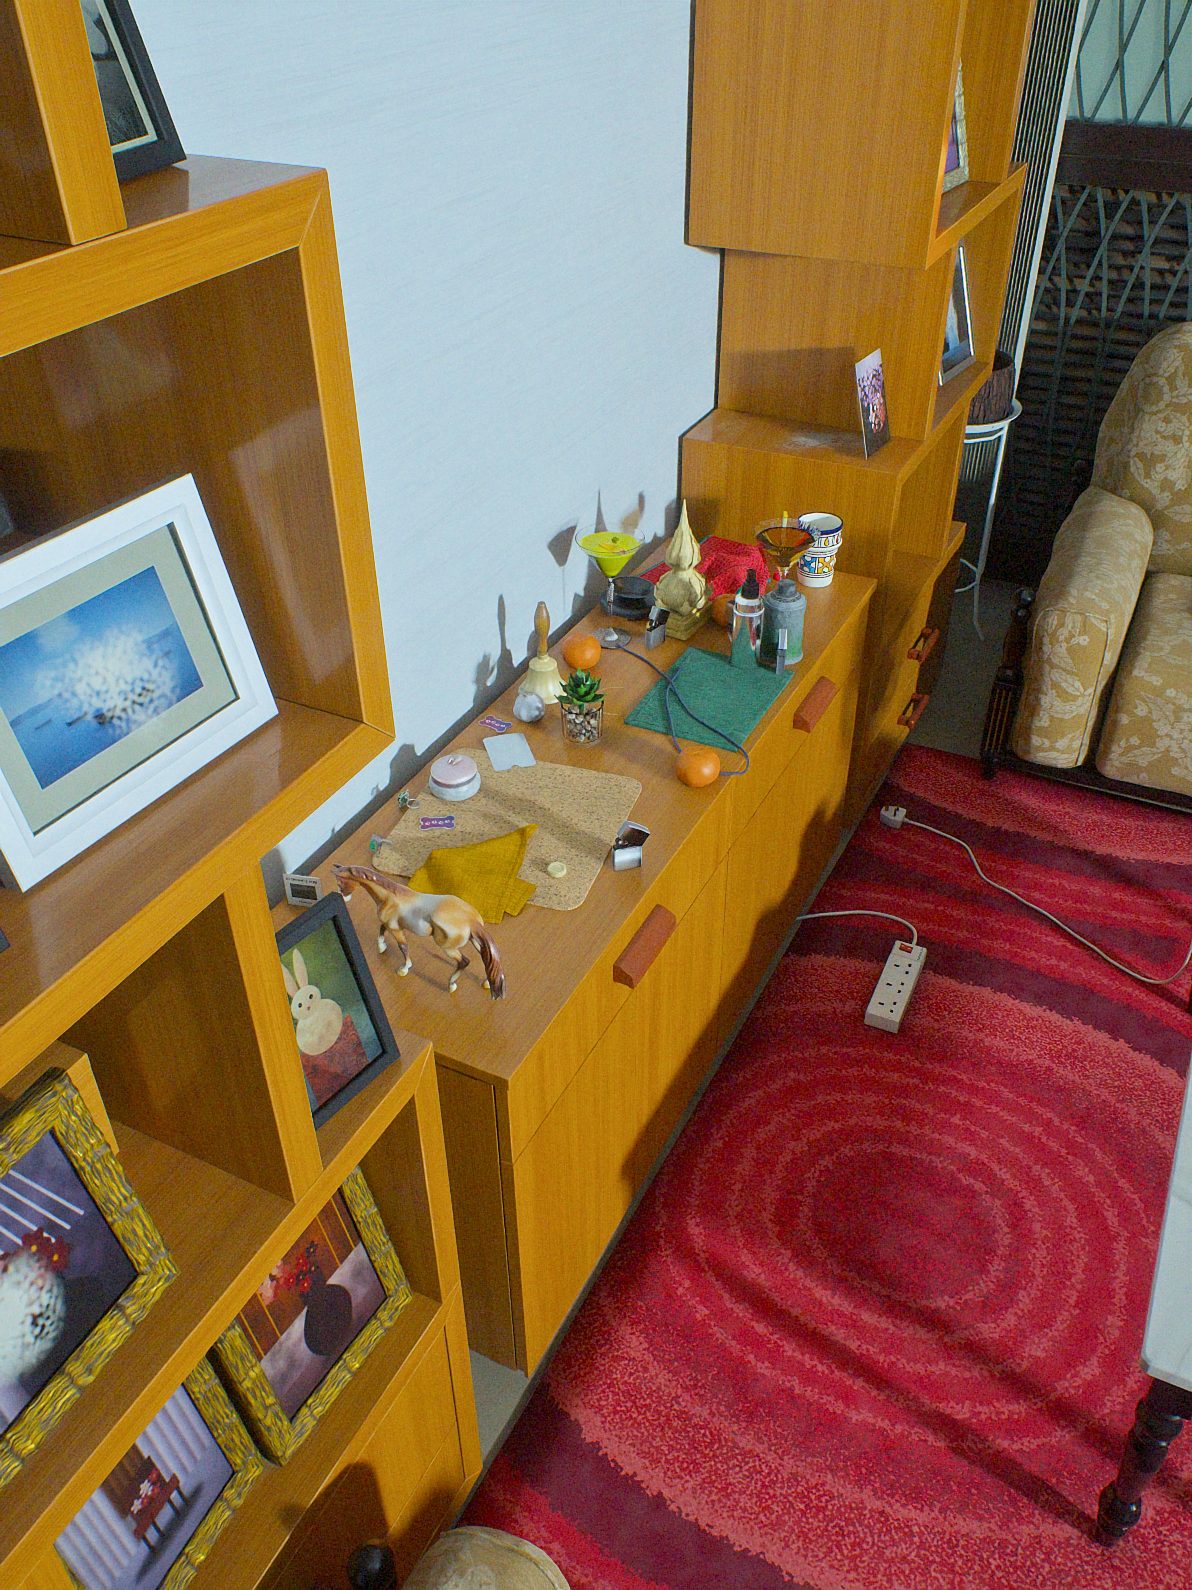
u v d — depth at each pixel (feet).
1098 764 9.526
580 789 6.256
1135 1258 6.725
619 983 5.732
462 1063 4.900
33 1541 3.059
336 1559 4.654
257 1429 4.342
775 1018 8.105
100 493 3.388
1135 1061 7.789
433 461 5.995
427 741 6.612
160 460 3.225
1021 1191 7.060
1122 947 8.577
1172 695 8.933
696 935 6.605
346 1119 3.984
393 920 5.073
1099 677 9.106
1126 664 9.158
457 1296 5.016
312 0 4.573
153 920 2.854
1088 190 10.724
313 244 2.745
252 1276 3.621
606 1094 5.978
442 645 6.496
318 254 2.767
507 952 5.370
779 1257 6.753
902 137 6.910
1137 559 9.820
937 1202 7.010
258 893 3.179
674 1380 6.227
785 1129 7.414
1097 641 8.944
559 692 6.917
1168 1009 8.125
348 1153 3.931
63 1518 3.139
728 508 8.540
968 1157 7.243
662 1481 5.850
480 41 5.490
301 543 3.156
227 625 3.241
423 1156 4.412
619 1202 6.626
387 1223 4.771
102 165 2.232
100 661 2.972
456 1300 5.018
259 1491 4.370
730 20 6.991
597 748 6.556
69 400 3.259
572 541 7.485
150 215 2.401
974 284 9.254
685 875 6.177
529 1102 5.138
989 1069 7.752
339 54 4.761
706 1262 6.734
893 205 7.106
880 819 9.679
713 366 8.675
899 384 8.184
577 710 6.600
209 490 3.203
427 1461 5.200
